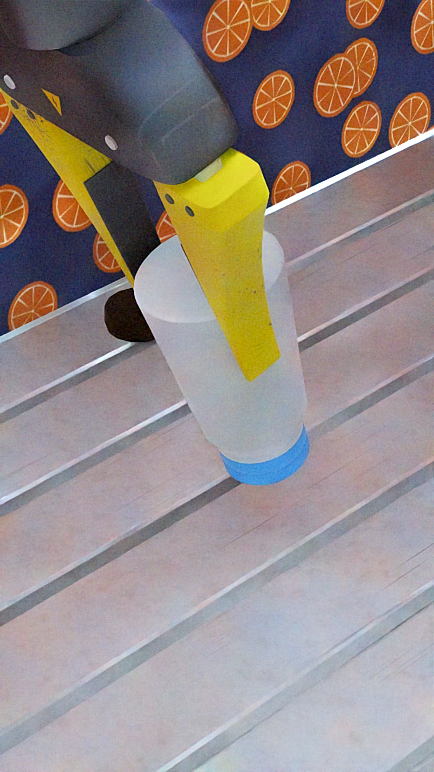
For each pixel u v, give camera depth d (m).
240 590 0.795
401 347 0.948
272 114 1.052
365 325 0.968
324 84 1.074
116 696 0.733
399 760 0.701
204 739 0.712
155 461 0.868
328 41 1.062
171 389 0.920
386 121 1.130
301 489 0.847
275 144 1.064
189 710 0.725
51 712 0.734
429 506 0.834
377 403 0.905
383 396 0.924
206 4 0.979
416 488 0.845
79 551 0.812
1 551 0.813
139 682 0.739
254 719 0.729
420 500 0.838
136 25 0.616
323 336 0.972
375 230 1.071
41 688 0.738
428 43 1.129
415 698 0.728
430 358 0.942
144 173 0.627
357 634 0.762
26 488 0.854
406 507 0.833
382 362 0.937
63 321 0.978
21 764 0.702
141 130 0.611
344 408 0.905
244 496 0.843
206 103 0.615
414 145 1.148
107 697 0.732
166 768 0.700
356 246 1.040
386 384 0.922
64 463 0.868
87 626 0.769
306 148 1.085
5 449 0.879
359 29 1.077
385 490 0.847
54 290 0.982
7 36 0.630
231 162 0.634
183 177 0.621
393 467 0.860
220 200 0.622
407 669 0.742
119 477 0.858
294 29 1.037
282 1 1.021
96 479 0.857
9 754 0.706
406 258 1.027
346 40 1.073
